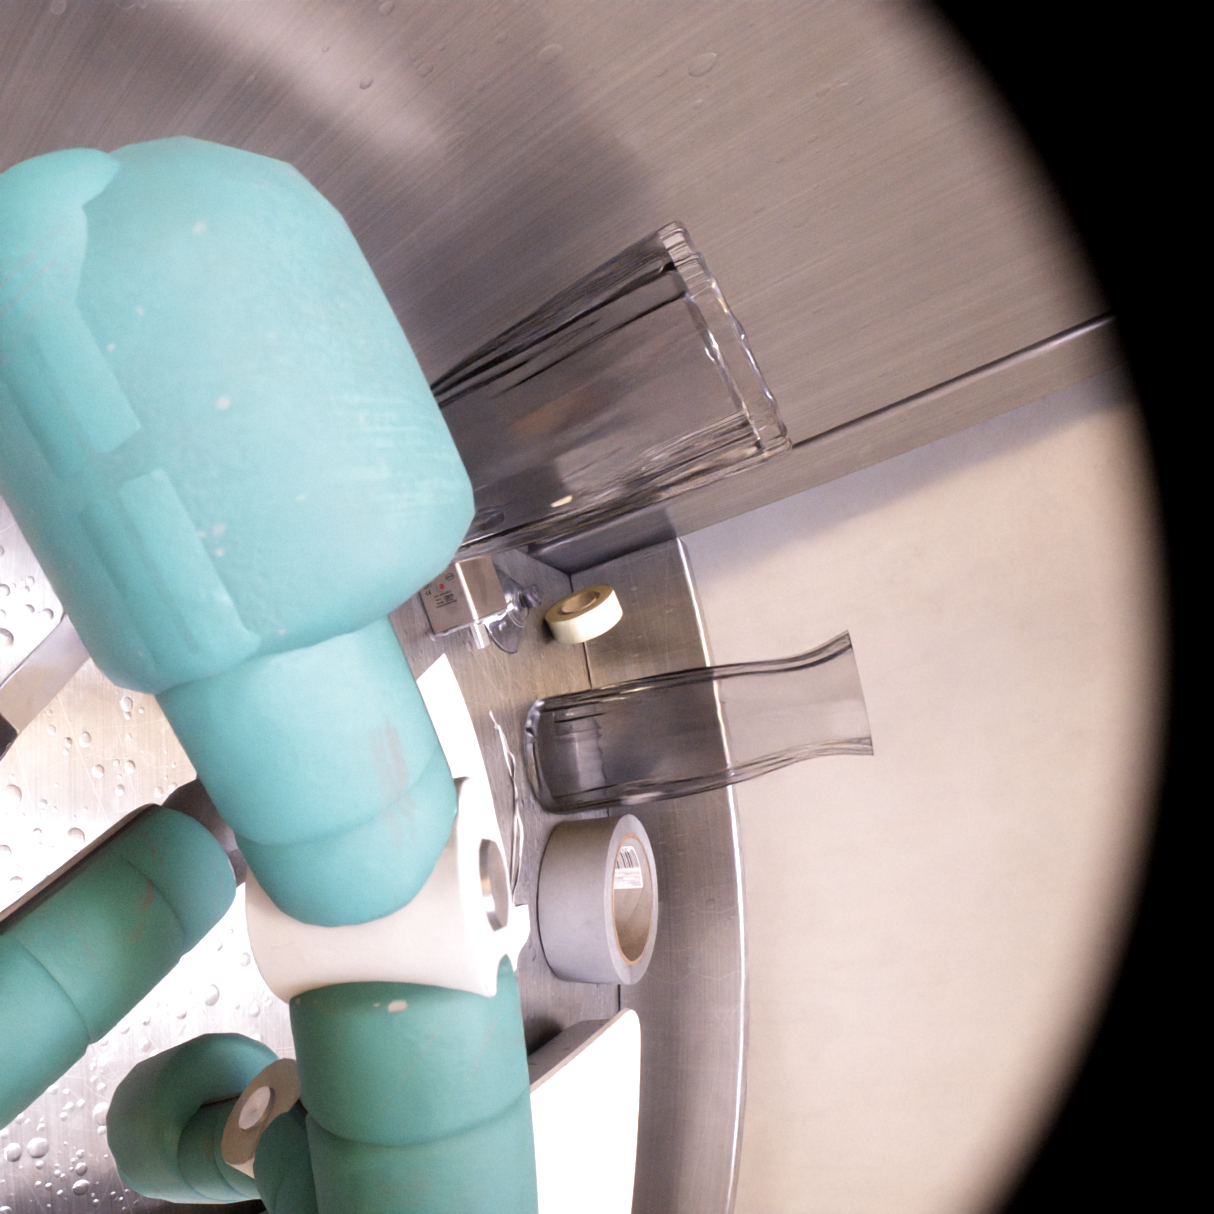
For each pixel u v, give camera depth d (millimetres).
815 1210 252
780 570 389
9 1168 166
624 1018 310
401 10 119
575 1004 359
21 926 52
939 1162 185
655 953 382
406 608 340
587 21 110
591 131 144
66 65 137
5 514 224
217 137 162
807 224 152
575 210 175
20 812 201
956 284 145
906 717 295
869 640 324
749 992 328
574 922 329
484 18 117
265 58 136
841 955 306
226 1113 63
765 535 400
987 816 232
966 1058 199
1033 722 209
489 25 118
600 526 420
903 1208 193
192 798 67
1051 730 196
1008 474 227
